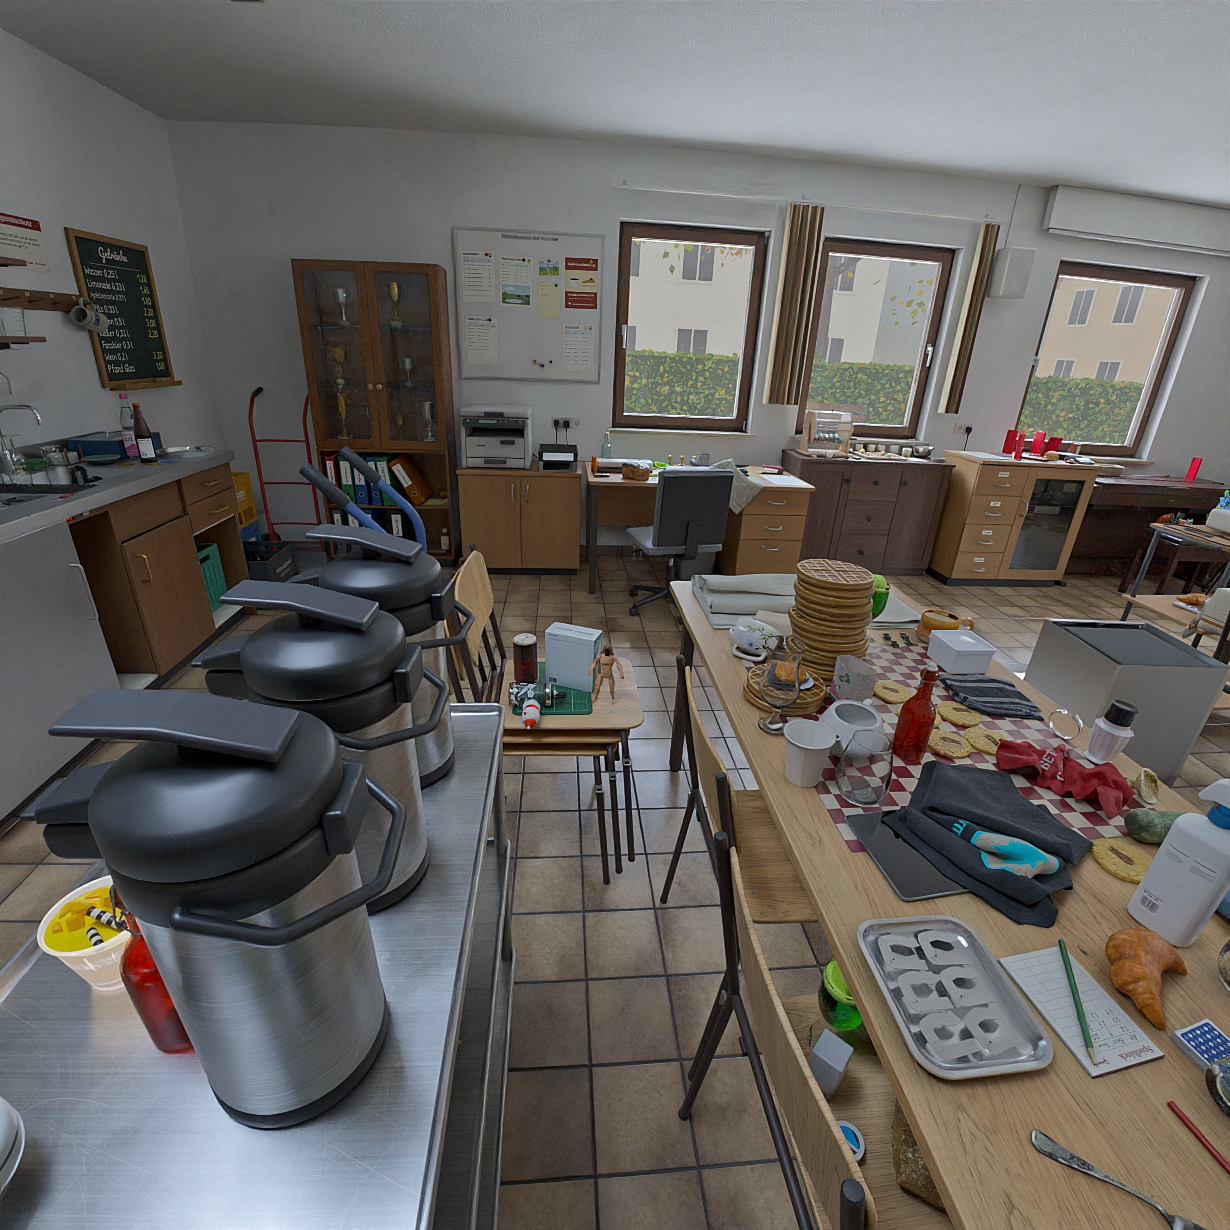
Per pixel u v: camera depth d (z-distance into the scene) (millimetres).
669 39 2299
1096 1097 605
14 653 1750
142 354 3161
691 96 2820
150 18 2187
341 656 555
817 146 3387
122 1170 440
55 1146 449
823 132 3170
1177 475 4715
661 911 1668
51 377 2582
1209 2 1754
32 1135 454
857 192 3728
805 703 1261
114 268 2924
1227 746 2520
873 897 845
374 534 784
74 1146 450
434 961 624
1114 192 3731
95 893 588
